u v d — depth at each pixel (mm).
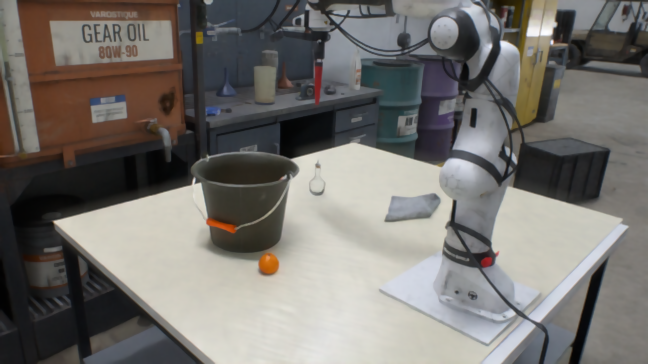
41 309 2058
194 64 2273
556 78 6676
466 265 1211
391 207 1809
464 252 1209
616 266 3049
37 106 1818
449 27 1051
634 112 7766
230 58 3248
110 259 1405
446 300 1243
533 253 1537
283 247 1512
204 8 3006
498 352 1095
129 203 1783
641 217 3794
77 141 1961
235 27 3215
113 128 2059
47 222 2005
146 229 1592
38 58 1779
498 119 1093
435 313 1202
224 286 1297
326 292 1288
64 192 2681
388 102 3780
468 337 1136
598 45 12379
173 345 1867
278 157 1599
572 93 9302
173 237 1547
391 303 1252
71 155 1948
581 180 3987
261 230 1444
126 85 2054
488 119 1095
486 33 1087
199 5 2192
